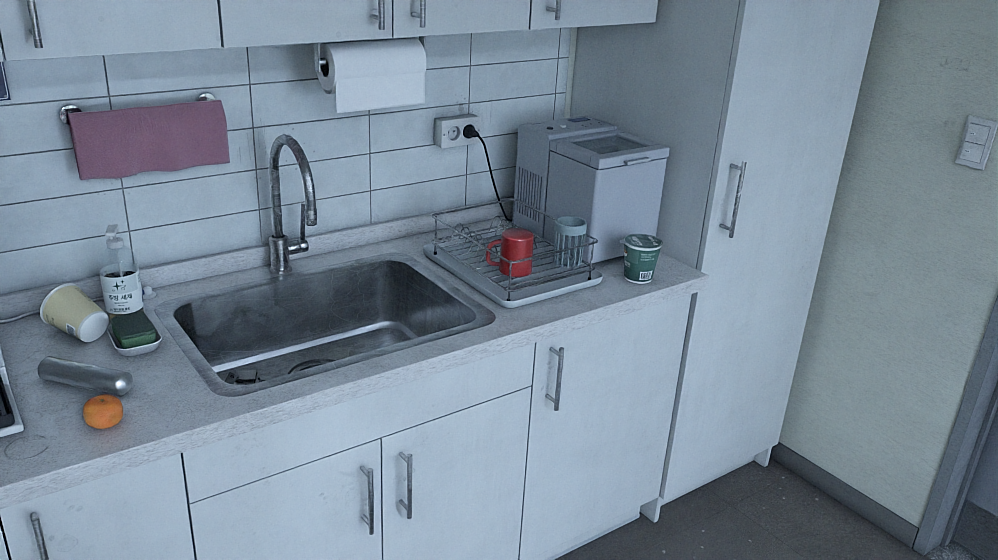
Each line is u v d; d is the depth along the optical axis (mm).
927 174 2252
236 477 1592
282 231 2016
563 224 2067
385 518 1864
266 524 1676
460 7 1779
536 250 2236
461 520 2015
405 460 1793
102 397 1443
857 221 2449
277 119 1977
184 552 1588
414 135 2211
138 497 1487
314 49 1794
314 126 2038
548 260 2179
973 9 2072
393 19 1701
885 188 2357
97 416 1415
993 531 2427
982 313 2210
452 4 1765
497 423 1960
